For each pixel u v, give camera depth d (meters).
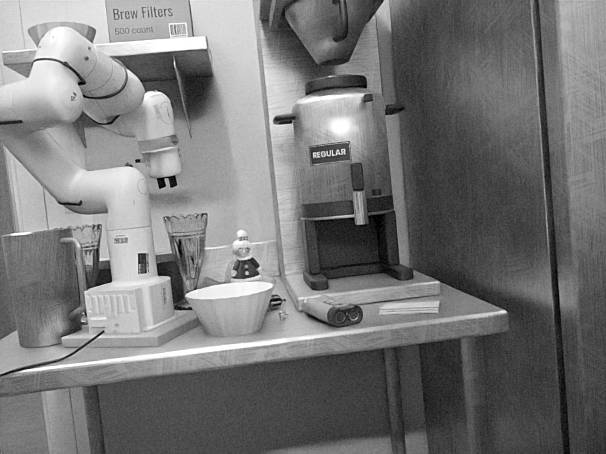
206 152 1.602
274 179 1.388
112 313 0.992
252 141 1.612
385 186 1.193
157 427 1.635
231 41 1.590
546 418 0.953
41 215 1.565
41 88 0.873
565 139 0.820
